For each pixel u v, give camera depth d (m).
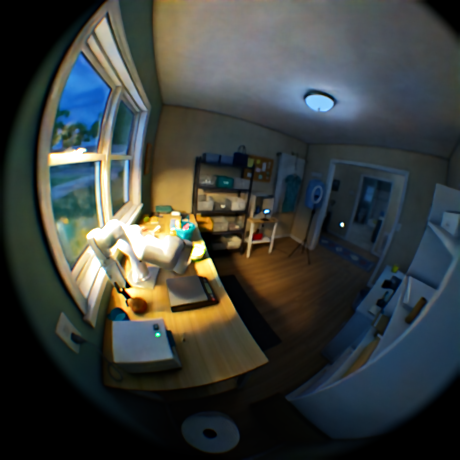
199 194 2.410
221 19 0.369
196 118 2.002
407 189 1.559
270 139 2.807
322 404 0.165
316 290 1.954
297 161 3.178
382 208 6.205
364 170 3.602
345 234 4.136
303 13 0.291
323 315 1.468
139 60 0.412
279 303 1.661
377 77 0.579
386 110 0.915
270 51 0.672
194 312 0.555
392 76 0.482
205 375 0.270
